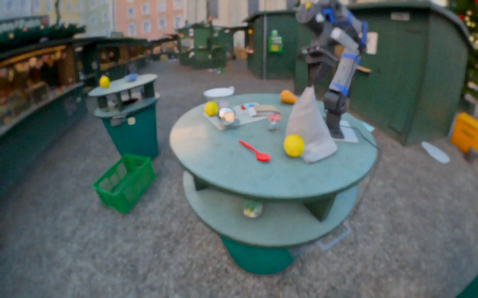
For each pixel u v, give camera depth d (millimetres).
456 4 3135
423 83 1904
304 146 596
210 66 9105
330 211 653
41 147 2277
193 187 787
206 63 8914
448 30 1491
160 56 16961
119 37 7080
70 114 3297
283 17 5415
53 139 2678
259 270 966
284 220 634
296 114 567
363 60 3172
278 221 631
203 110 923
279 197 426
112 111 1718
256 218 646
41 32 1658
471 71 3270
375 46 2732
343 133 658
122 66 8445
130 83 1780
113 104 1950
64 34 2474
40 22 1668
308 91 525
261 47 5838
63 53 3124
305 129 563
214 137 678
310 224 609
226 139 664
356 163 524
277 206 694
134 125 1836
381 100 2890
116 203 1420
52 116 2649
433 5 1173
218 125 764
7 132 1263
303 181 468
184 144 636
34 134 2080
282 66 6269
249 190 445
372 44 2794
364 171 488
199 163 541
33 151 2030
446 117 2411
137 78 2037
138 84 1670
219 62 9000
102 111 1749
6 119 1313
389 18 2190
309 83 521
